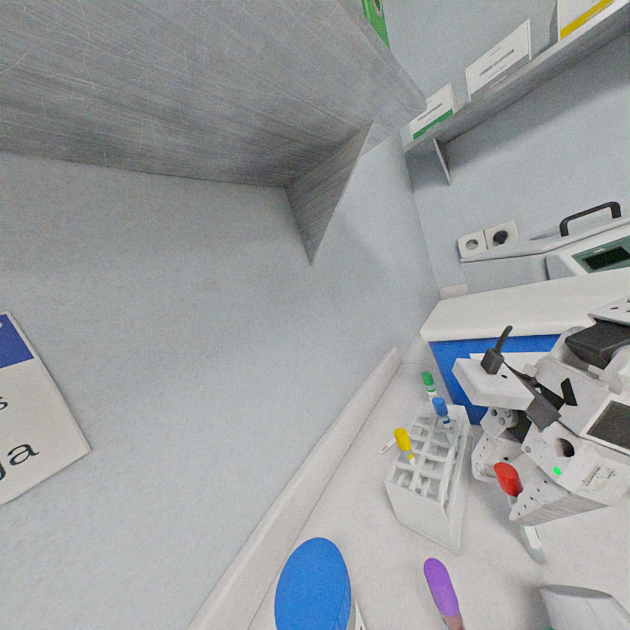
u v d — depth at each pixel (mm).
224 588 261
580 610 181
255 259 370
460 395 390
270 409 347
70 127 202
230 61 187
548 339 308
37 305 208
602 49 754
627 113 758
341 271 546
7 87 169
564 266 498
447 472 284
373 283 656
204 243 314
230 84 204
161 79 184
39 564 196
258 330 353
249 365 333
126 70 173
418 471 295
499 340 188
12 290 201
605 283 357
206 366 291
